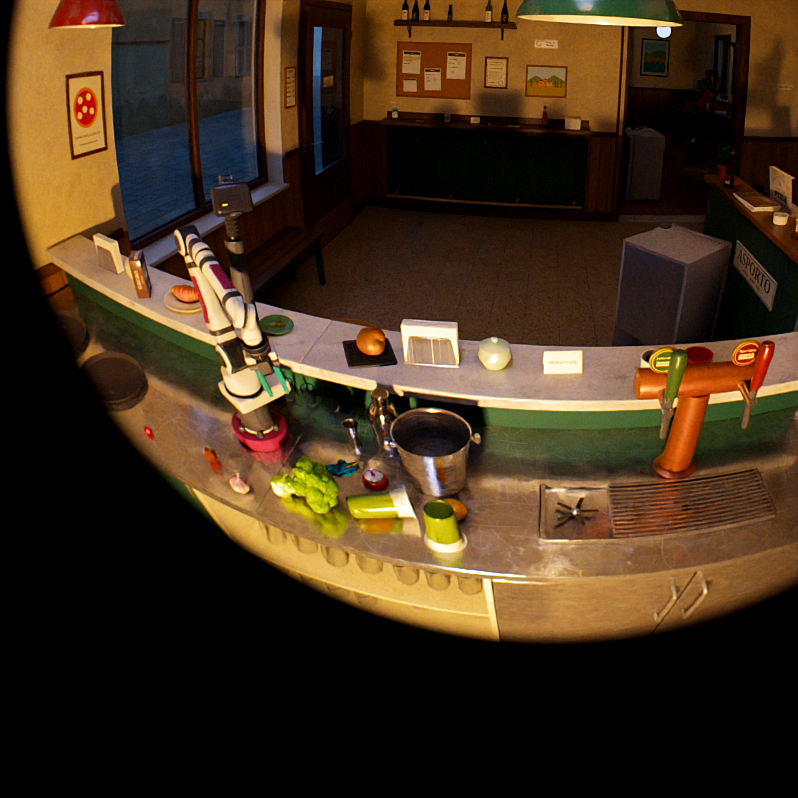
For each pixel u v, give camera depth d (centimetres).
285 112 367.1
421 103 554.3
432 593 76.1
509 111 555.4
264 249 307.4
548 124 554.7
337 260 406.5
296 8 375.3
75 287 117.2
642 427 119.1
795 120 557.8
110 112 165.5
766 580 66.3
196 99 263.9
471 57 548.3
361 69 542.9
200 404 94.3
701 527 74.2
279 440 90.2
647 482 92.6
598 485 93.1
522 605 65.6
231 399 85.9
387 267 407.7
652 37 1219.4
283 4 351.9
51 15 117.6
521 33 547.4
